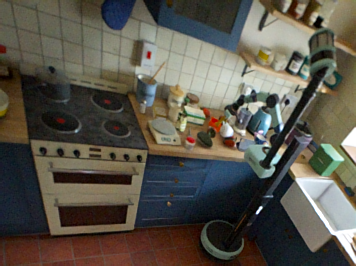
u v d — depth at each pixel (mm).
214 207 2456
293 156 1644
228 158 1924
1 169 1412
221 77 2006
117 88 1764
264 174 1697
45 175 1488
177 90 1878
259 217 2666
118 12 1418
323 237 1992
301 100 1350
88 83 1679
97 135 1488
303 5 1665
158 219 2278
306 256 2222
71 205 1664
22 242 1902
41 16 1373
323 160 2256
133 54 1667
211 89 2056
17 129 1285
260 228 2677
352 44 2198
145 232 2379
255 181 2344
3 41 1398
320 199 2532
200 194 2207
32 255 1880
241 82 2103
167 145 1691
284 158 1660
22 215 1715
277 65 1927
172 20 1364
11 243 1868
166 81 1879
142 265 2187
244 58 1863
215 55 1857
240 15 1460
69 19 1422
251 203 1982
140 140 1614
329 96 2446
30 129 1320
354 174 2352
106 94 1716
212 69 1930
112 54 1626
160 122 1714
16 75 1486
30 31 1407
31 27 1393
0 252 1809
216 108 2214
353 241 1965
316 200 2535
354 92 2256
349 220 2313
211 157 1853
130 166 1655
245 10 1449
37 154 1377
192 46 1756
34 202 1657
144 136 1649
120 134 1558
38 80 1426
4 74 1411
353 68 2235
